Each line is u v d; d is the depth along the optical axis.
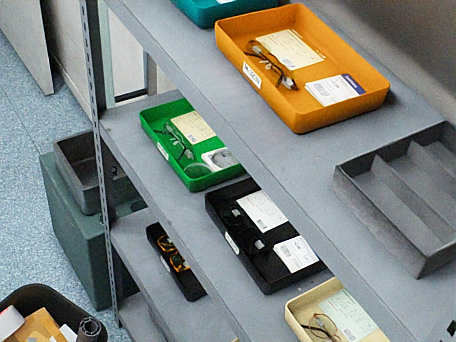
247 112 0.896
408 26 0.976
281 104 0.871
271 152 0.843
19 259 2.193
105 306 2.089
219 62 0.974
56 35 2.787
